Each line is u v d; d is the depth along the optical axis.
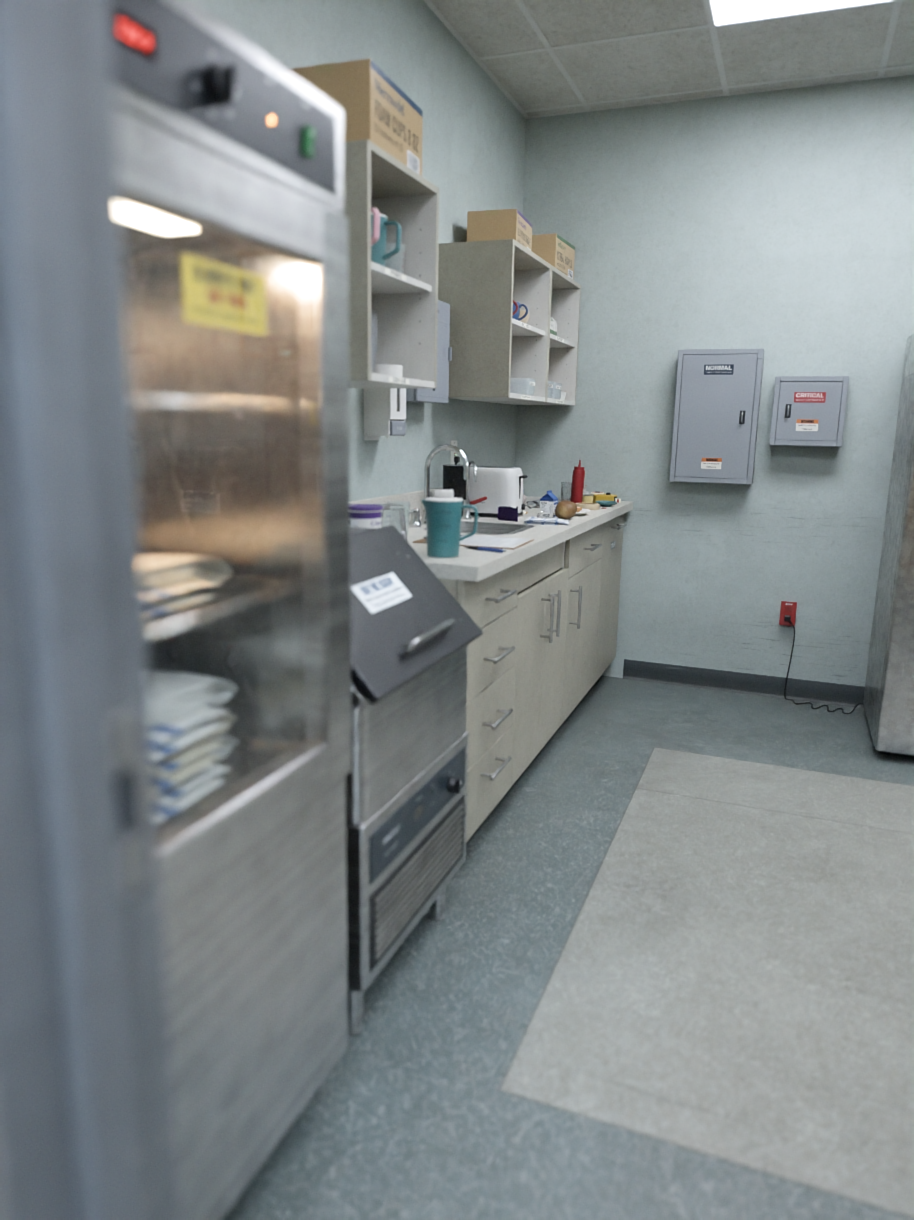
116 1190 0.577
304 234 1.192
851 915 2.255
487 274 3.149
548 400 3.719
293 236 1.167
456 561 2.214
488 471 3.278
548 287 3.578
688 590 4.170
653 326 4.005
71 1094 0.552
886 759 3.343
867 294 3.660
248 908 1.237
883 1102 1.625
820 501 3.879
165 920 1.064
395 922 1.806
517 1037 1.781
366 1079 1.659
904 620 3.197
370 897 1.680
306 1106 1.590
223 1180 1.241
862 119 3.550
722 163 3.772
